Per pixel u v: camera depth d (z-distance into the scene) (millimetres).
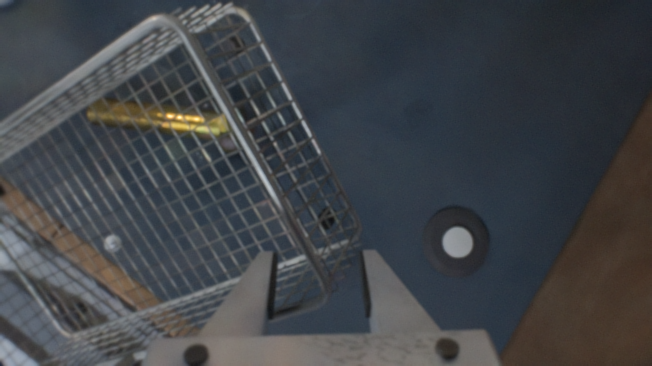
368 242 425
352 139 444
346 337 125
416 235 431
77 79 164
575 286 440
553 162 461
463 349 123
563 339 428
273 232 418
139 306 397
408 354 121
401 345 123
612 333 434
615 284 444
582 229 452
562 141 466
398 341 124
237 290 173
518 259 436
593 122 475
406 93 460
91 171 413
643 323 439
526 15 493
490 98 468
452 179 446
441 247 425
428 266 426
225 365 116
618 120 478
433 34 476
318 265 166
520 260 436
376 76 460
